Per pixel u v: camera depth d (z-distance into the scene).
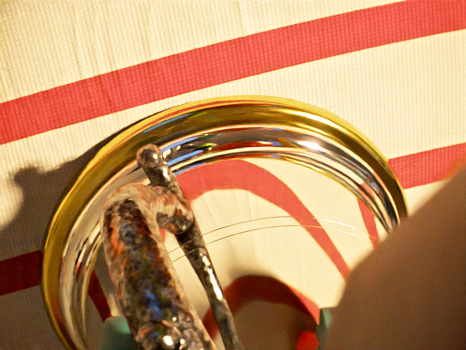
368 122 0.283
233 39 0.262
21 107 0.259
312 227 0.238
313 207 0.245
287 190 0.249
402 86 0.279
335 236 0.237
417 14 0.268
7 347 0.298
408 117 0.285
